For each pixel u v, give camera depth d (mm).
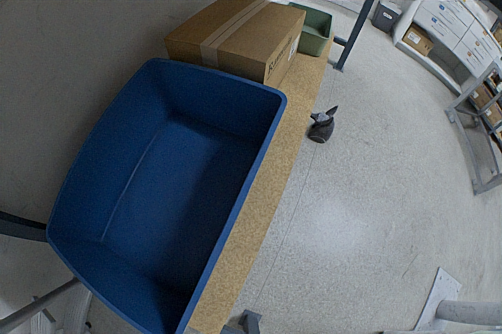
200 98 495
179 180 533
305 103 640
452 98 1110
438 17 659
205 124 594
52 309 354
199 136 579
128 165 502
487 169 876
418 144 877
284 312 612
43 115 276
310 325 591
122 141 444
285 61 560
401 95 1001
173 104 578
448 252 664
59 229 297
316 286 646
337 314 603
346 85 977
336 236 710
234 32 419
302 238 707
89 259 320
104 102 469
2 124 158
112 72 444
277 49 406
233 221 293
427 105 1006
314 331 581
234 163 554
